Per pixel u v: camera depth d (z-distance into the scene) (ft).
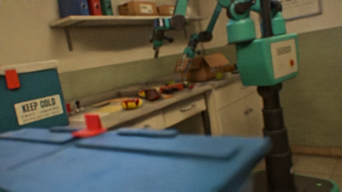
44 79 4.276
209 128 6.965
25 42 5.665
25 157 0.963
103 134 1.104
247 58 5.052
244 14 4.895
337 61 8.195
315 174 7.880
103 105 6.135
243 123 8.099
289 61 5.376
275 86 5.457
